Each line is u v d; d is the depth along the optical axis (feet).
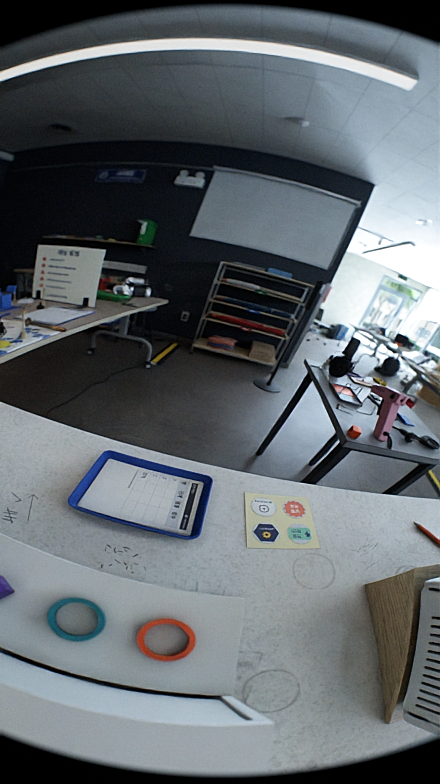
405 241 9.690
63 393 4.893
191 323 9.301
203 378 7.232
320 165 5.187
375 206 7.066
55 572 0.465
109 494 0.985
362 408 2.485
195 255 7.745
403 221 7.409
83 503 0.900
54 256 3.252
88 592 0.444
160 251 7.735
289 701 0.263
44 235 7.380
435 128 1.729
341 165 4.802
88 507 0.890
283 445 5.228
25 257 7.960
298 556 0.908
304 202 6.156
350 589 0.754
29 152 4.850
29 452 1.055
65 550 0.693
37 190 6.097
